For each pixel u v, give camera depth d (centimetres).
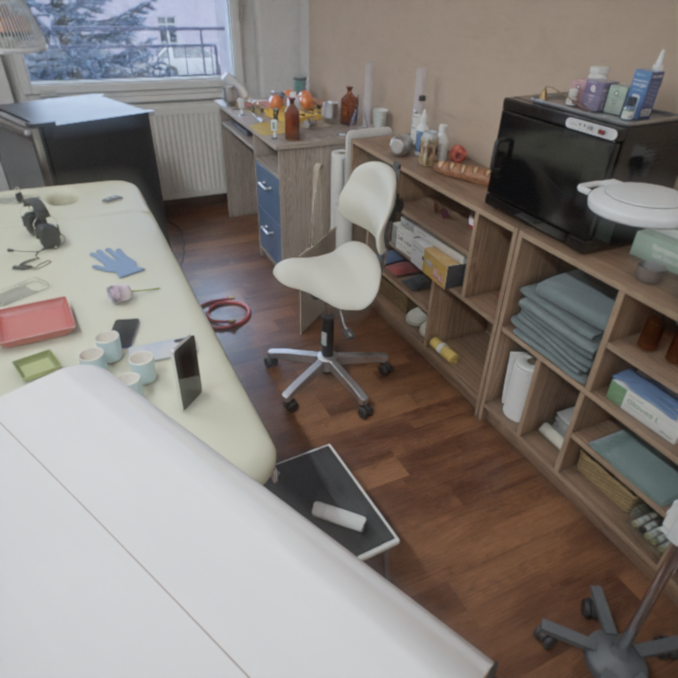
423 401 227.6
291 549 42.6
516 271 182.3
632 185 106.9
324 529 147.7
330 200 294.6
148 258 183.3
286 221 289.6
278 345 258.6
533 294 180.5
